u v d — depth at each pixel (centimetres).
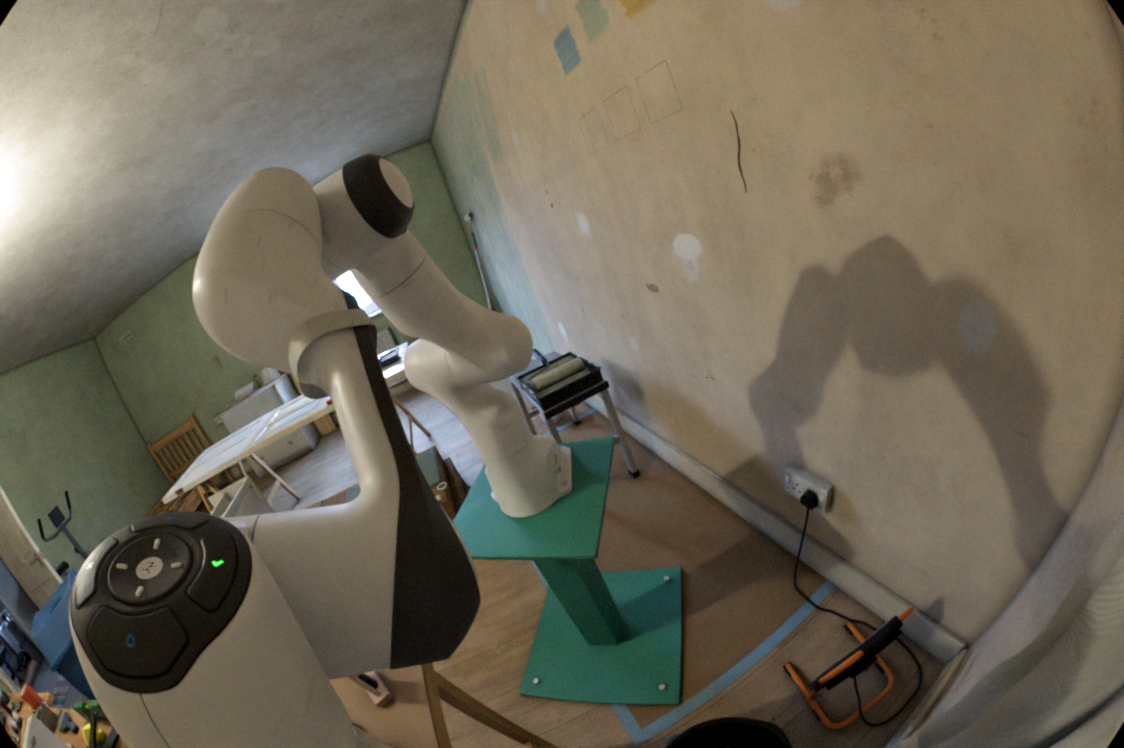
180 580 5.7
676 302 115.1
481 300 410.1
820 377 74.6
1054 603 13.8
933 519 53.1
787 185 61.0
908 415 55.1
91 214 88.5
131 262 173.5
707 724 55.2
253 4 62.5
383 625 13.6
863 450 68.9
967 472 43.8
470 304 57.6
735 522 127.0
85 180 66.3
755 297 83.8
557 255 185.2
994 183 25.3
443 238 375.7
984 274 32.6
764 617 90.2
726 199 77.3
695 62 62.0
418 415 325.0
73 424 165.0
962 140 26.9
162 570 5.8
